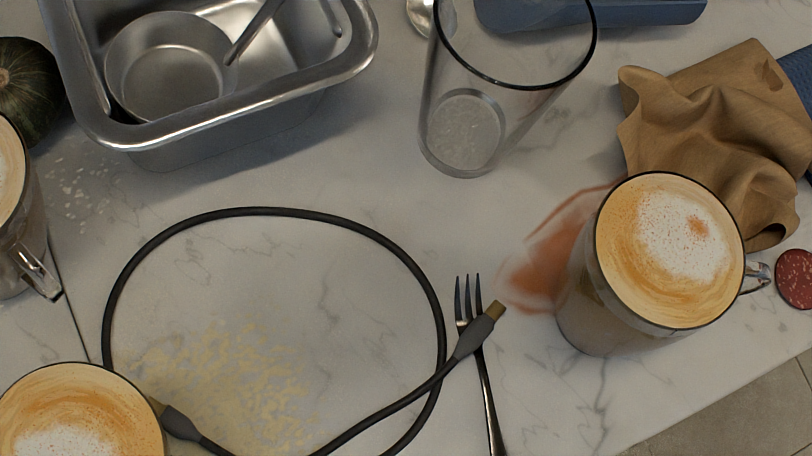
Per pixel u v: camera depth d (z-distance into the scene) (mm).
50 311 550
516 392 573
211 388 548
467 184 617
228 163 599
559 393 577
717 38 690
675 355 596
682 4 624
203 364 552
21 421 409
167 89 603
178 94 604
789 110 650
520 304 593
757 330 610
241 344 560
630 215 487
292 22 616
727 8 703
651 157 642
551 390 577
